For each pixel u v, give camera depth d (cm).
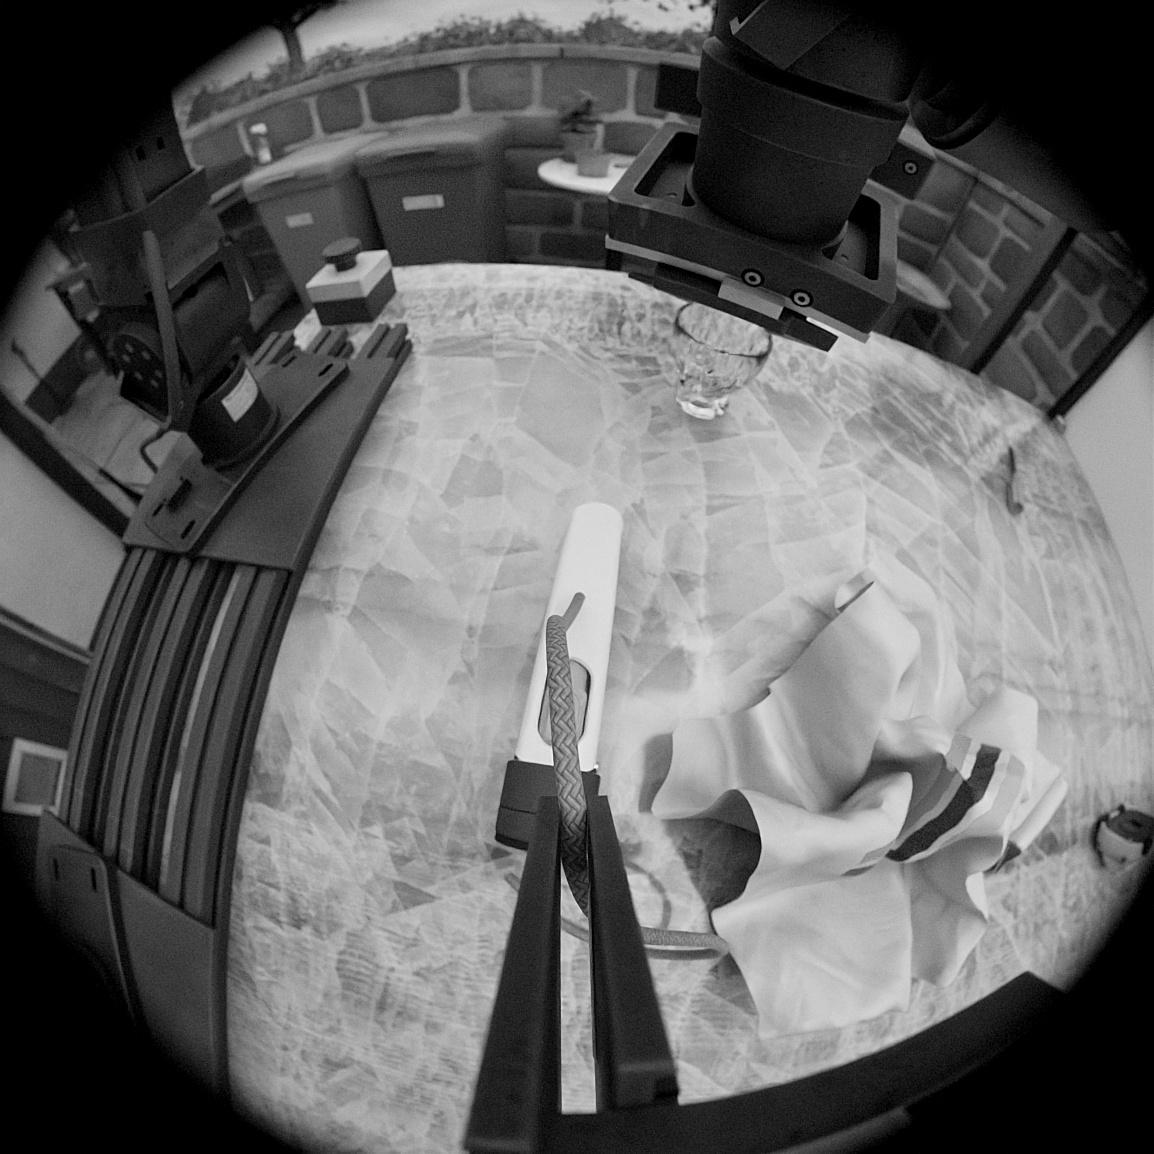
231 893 17.0
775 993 14.0
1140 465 28.0
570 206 158.2
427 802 21.0
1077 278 63.7
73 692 78.8
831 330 42.8
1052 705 24.0
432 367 35.2
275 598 23.0
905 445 34.9
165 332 12.4
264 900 17.3
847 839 13.5
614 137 126.1
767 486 31.1
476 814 20.9
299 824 19.6
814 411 35.5
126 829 15.0
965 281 120.0
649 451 31.8
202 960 12.3
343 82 95.3
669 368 36.4
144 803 16.5
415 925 17.9
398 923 17.9
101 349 147.9
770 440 33.3
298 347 35.4
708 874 19.9
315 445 26.4
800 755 22.3
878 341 43.3
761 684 24.7
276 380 28.1
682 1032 15.7
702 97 7.6
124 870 13.8
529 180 147.2
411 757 21.9
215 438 22.0
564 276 43.3
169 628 21.3
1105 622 28.0
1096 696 24.3
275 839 19.0
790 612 26.8
